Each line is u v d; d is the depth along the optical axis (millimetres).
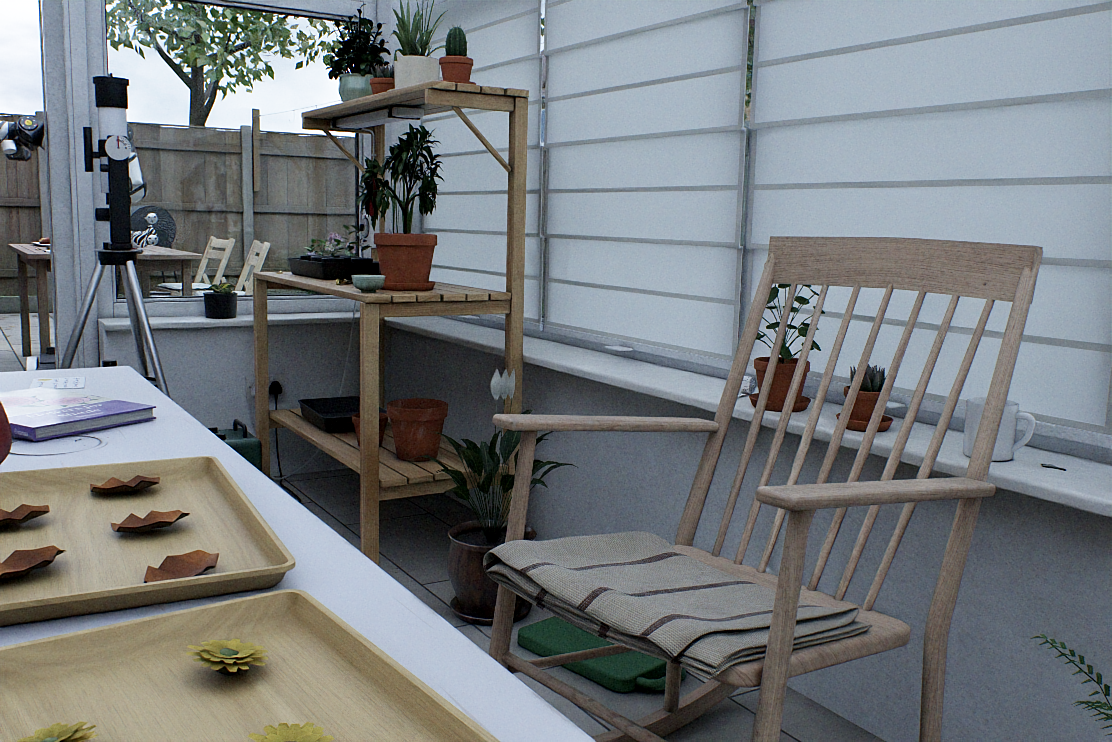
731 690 2069
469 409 3422
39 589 707
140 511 896
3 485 940
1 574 706
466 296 2776
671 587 1521
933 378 1966
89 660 590
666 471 2506
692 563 1663
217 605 639
